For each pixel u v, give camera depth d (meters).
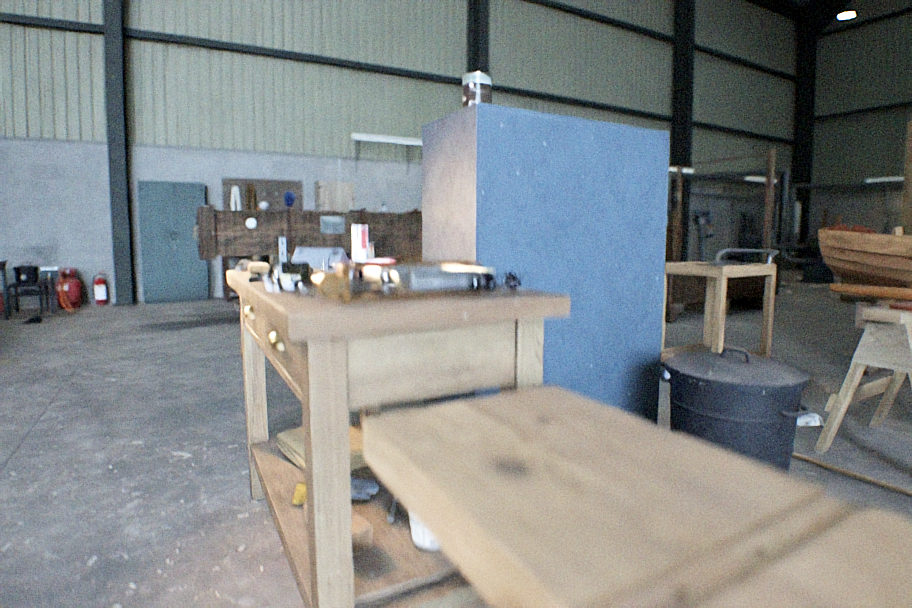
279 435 1.835
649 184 2.200
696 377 1.689
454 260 1.953
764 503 0.556
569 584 0.429
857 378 2.177
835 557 0.453
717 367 1.725
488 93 1.871
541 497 0.579
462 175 1.869
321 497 0.930
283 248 1.718
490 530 0.513
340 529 0.954
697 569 0.456
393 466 0.724
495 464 0.665
